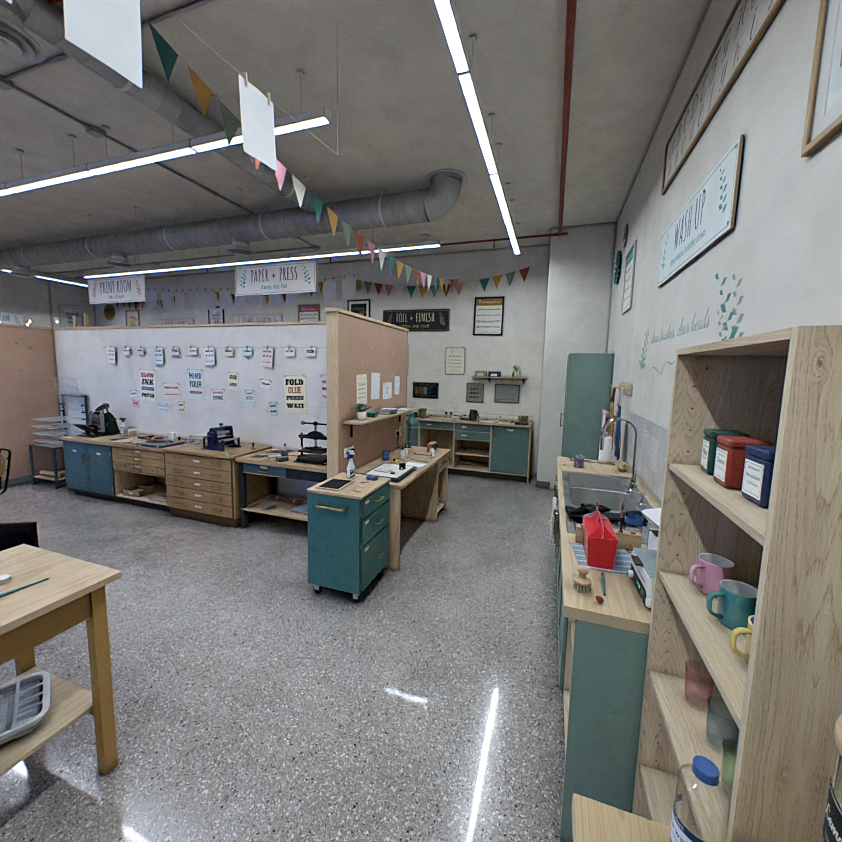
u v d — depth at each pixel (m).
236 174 4.011
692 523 1.144
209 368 4.674
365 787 1.565
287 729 1.809
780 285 1.243
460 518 4.442
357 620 2.603
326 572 2.815
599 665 1.292
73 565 1.598
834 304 0.996
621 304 4.295
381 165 3.772
